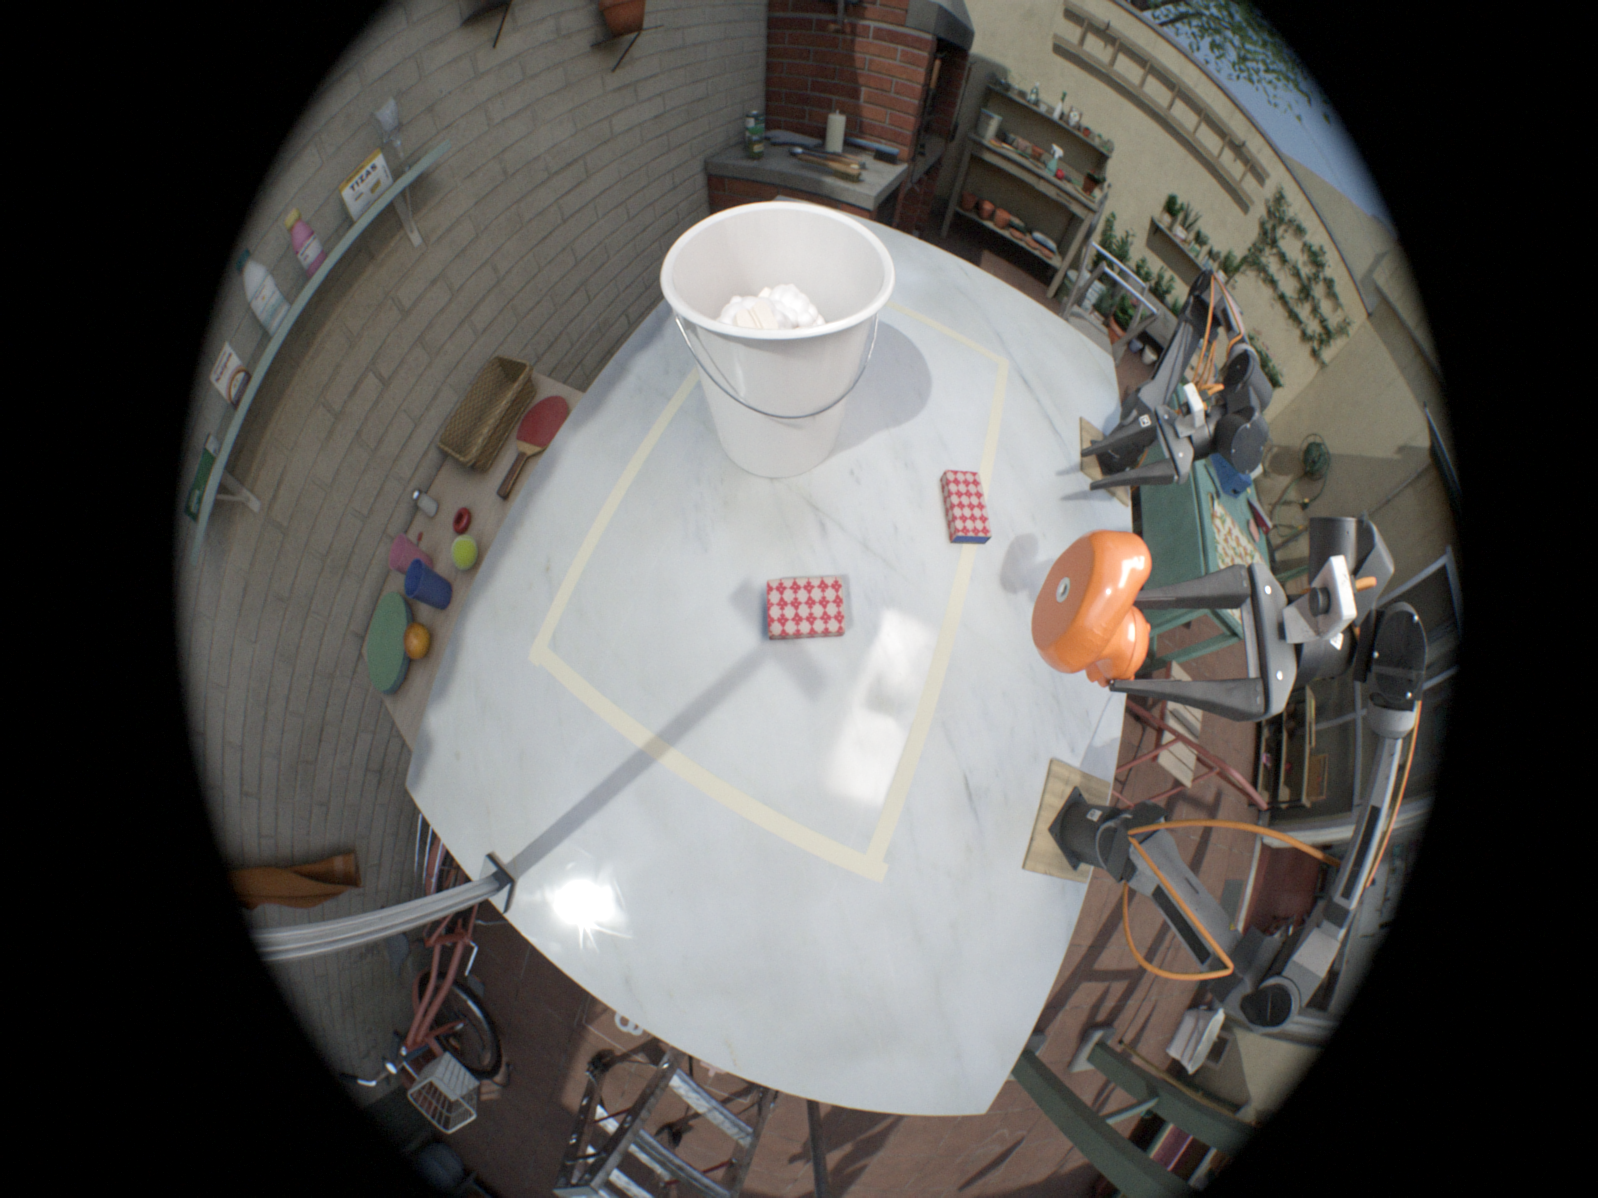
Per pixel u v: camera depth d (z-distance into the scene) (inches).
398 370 17.35
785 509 21.64
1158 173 51.32
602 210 32.07
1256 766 52.18
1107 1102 24.06
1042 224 90.54
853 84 37.76
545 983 32.62
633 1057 30.71
